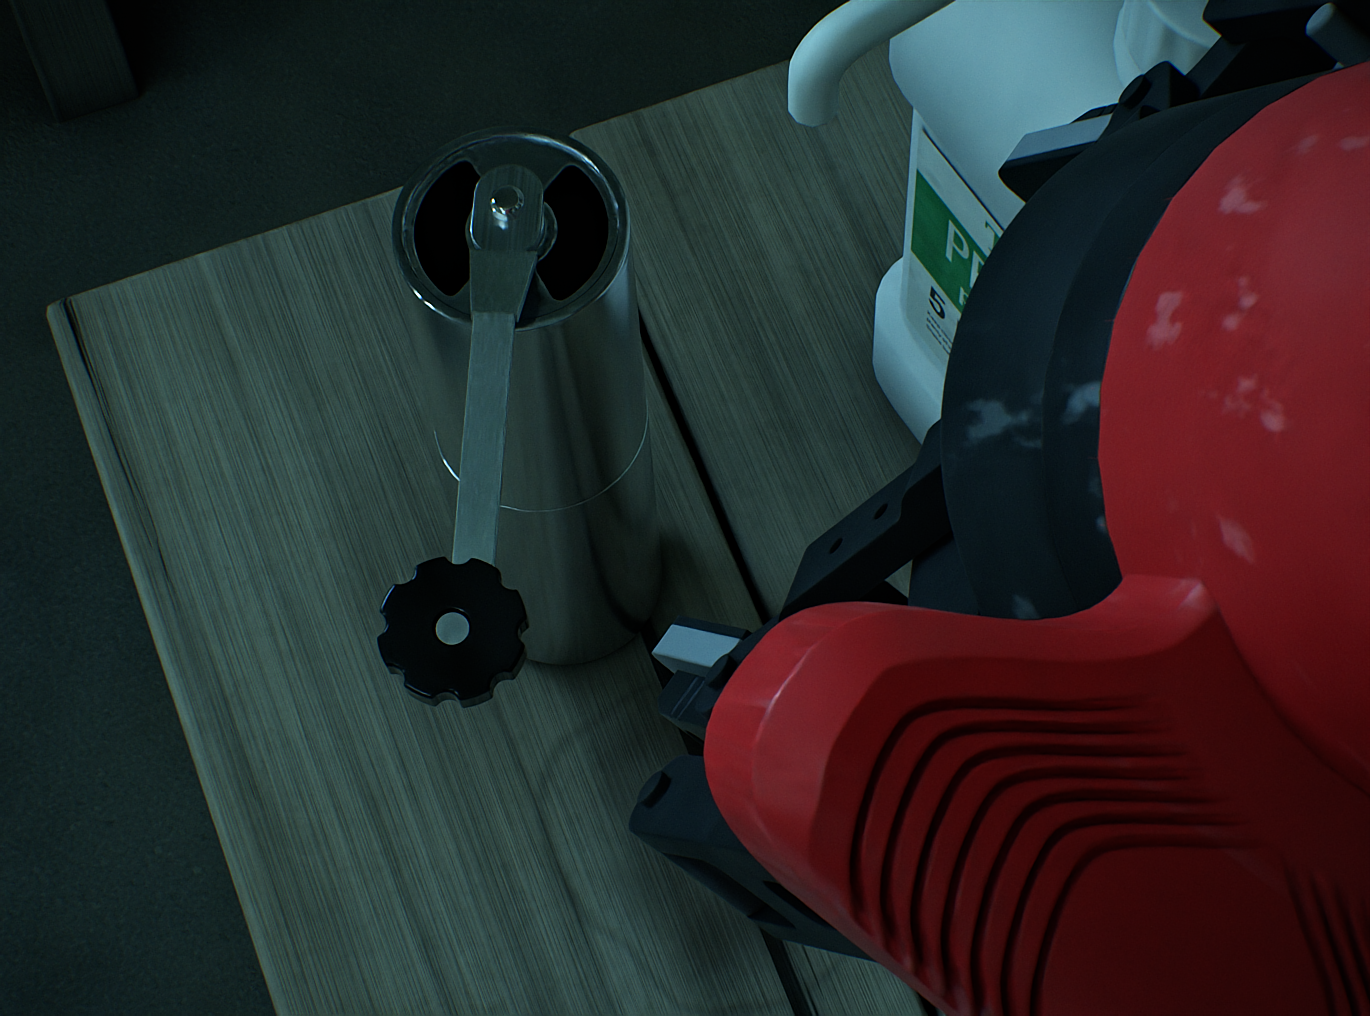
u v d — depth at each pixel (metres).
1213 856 0.275
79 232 1.728
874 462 0.809
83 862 1.570
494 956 0.754
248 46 1.778
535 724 0.779
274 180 1.739
